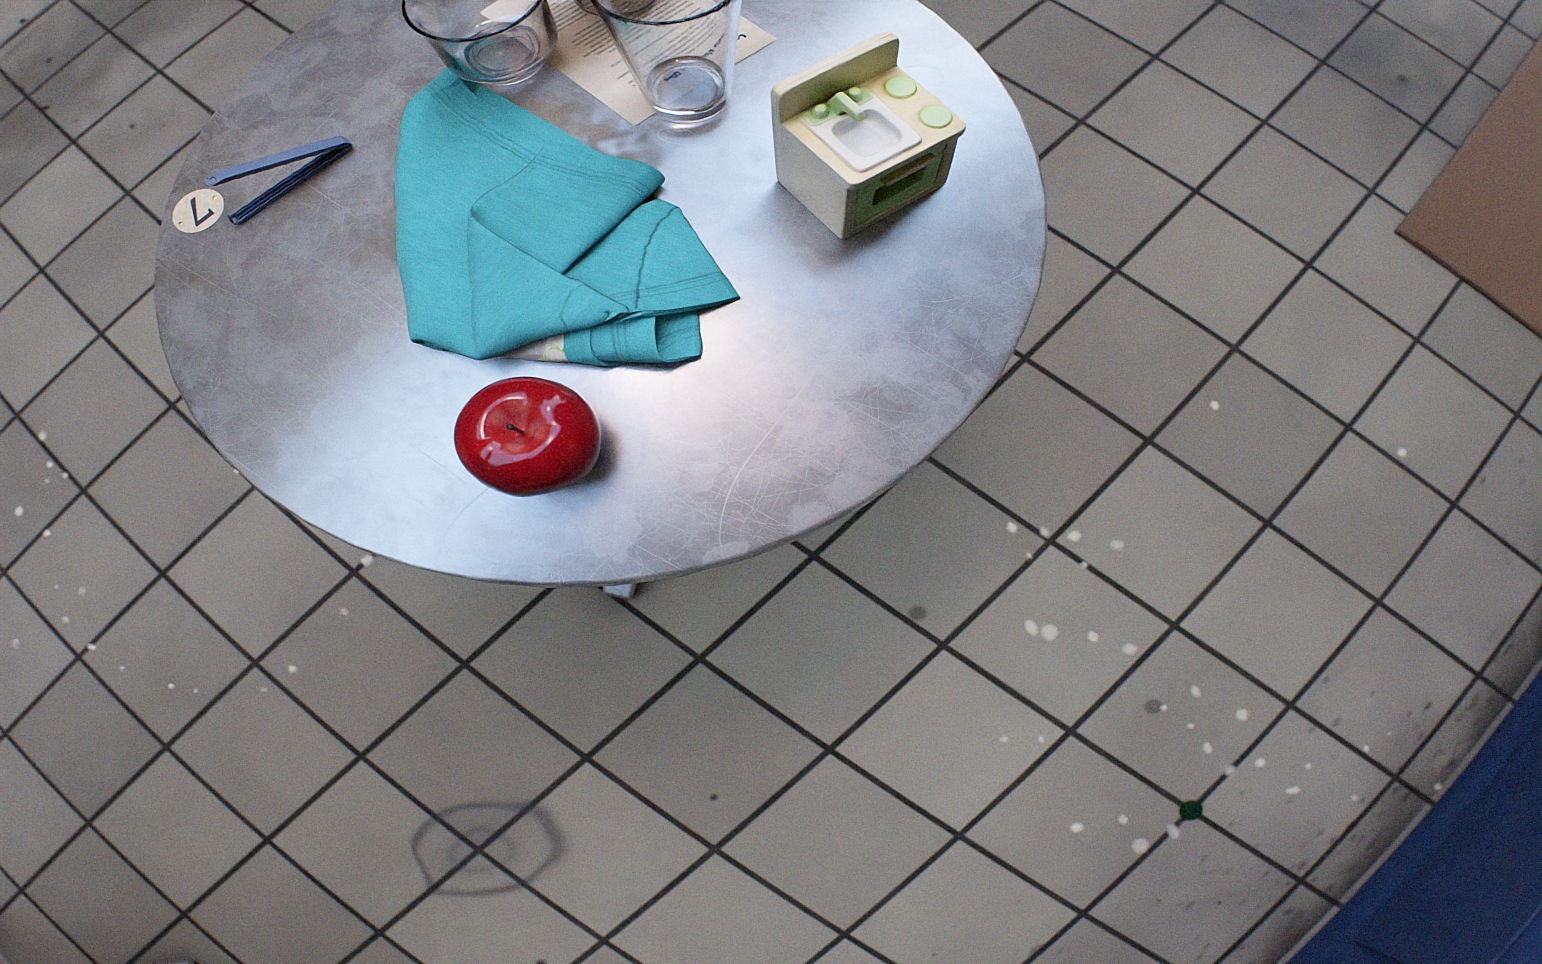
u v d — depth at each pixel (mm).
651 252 683
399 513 646
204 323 688
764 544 638
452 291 660
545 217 679
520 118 729
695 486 649
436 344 652
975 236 698
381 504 648
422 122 713
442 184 689
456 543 640
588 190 692
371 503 648
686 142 723
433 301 656
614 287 661
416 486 651
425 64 750
